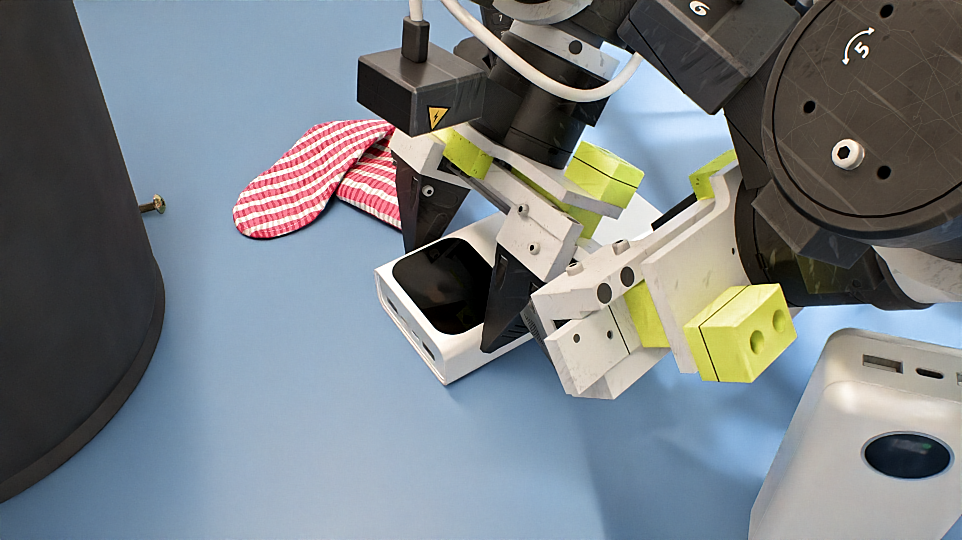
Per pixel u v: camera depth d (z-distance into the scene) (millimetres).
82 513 396
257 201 549
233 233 535
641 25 255
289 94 647
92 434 423
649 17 251
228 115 630
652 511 389
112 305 410
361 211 546
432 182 469
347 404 438
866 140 168
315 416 433
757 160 271
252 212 541
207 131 616
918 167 158
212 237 533
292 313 484
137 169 586
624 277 264
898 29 165
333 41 702
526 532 383
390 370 453
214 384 449
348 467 411
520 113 401
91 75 386
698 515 386
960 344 452
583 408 431
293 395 443
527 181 404
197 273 510
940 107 156
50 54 335
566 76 393
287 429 428
